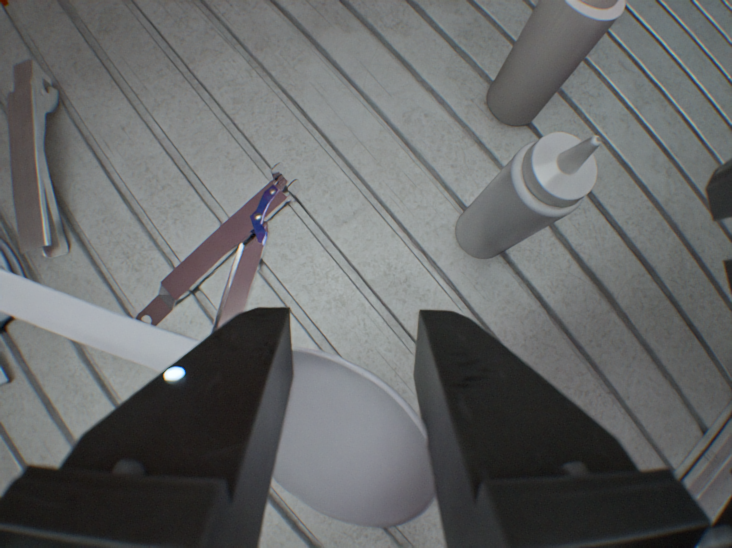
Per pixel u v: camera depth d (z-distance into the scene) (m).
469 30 0.424
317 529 0.345
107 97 0.386
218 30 0.404
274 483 0.348
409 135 0.401
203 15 0.405
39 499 0.052
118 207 0.371
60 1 0.411
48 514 0.050
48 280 0.357
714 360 0.400
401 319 0.376
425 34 0.419
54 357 0.348
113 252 0.365
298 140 0.392
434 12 0.424
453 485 0.080
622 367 0.384
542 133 0.413
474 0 0.432
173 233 0.372
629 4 0.450
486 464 0.074
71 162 0.374
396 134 0.411
